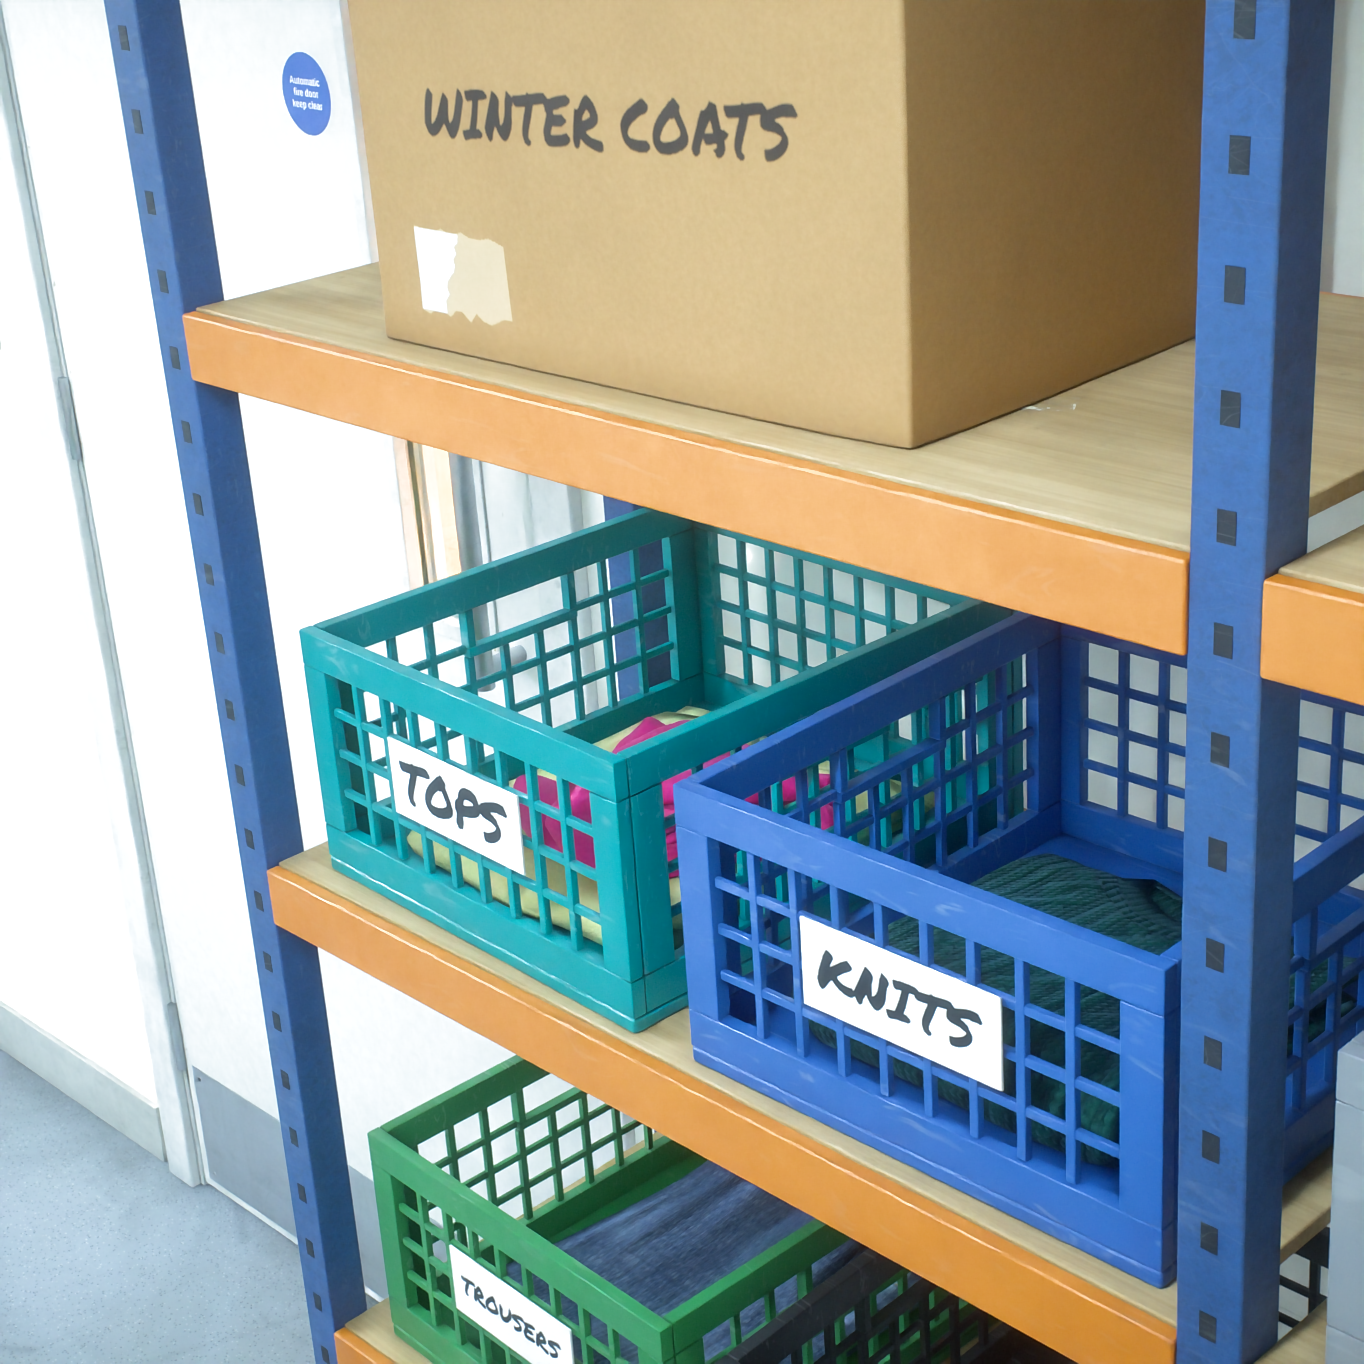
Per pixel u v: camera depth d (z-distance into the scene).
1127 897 1.595
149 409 2.666
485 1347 1.855
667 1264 1.963
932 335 1.224
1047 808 1.727
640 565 2.021
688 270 1.305
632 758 1.480
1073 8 1.238
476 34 1.370
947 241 1.212
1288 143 0.973
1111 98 1.280
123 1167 3.277
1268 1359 1.219
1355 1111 1.124
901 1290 1.833
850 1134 1.421
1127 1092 1.243
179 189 1.617
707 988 1.477
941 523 1.172
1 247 2.795
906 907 1.320
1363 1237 1.146
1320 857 1.297
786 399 1.287
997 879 1.614
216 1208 3.172
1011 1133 1.397
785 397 1.287
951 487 1.181
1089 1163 1.364
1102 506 1.139
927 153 1.185
